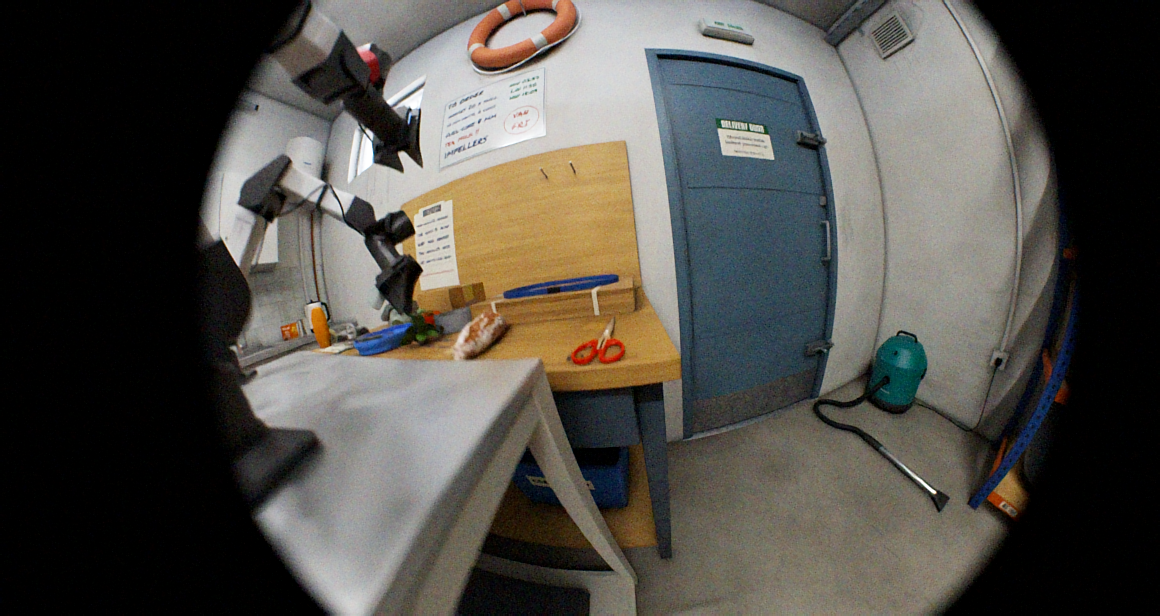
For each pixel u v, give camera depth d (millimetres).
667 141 733
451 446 72
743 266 867
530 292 458
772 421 966
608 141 726
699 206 814
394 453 54
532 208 745
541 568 299
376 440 56
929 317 576
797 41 605
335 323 743
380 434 61
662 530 347
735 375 962
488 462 83
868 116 678
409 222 313
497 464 89
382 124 135
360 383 106
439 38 469
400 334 309
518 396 132
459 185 698
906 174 585
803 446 732
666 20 594
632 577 283
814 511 409
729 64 679
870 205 822
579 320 420
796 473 609
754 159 785
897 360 628
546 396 179
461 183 697
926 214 527
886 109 526
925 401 524
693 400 972
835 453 611
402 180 662
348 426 53
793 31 585
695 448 915
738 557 354
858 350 991
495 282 785
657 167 755
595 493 487
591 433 250
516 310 444
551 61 624
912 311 702
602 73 658
